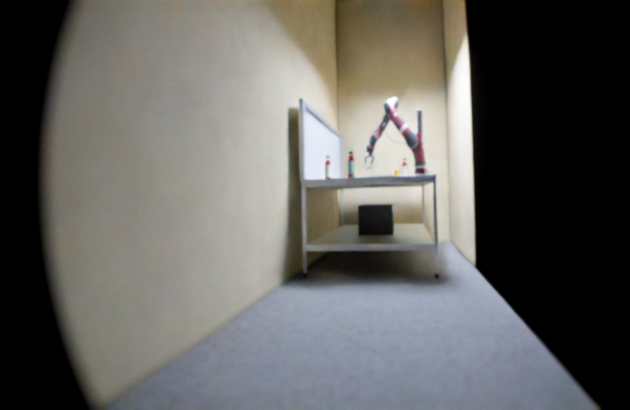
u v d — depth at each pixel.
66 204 0.804
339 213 4.656
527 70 1.459
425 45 4.518
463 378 1.137
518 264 1.663
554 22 1.142
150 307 1.151
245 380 1.157
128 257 1.057
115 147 1.012
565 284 1.121
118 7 1.000
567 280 1.105
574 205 1.055
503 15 1.775
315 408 1.002
